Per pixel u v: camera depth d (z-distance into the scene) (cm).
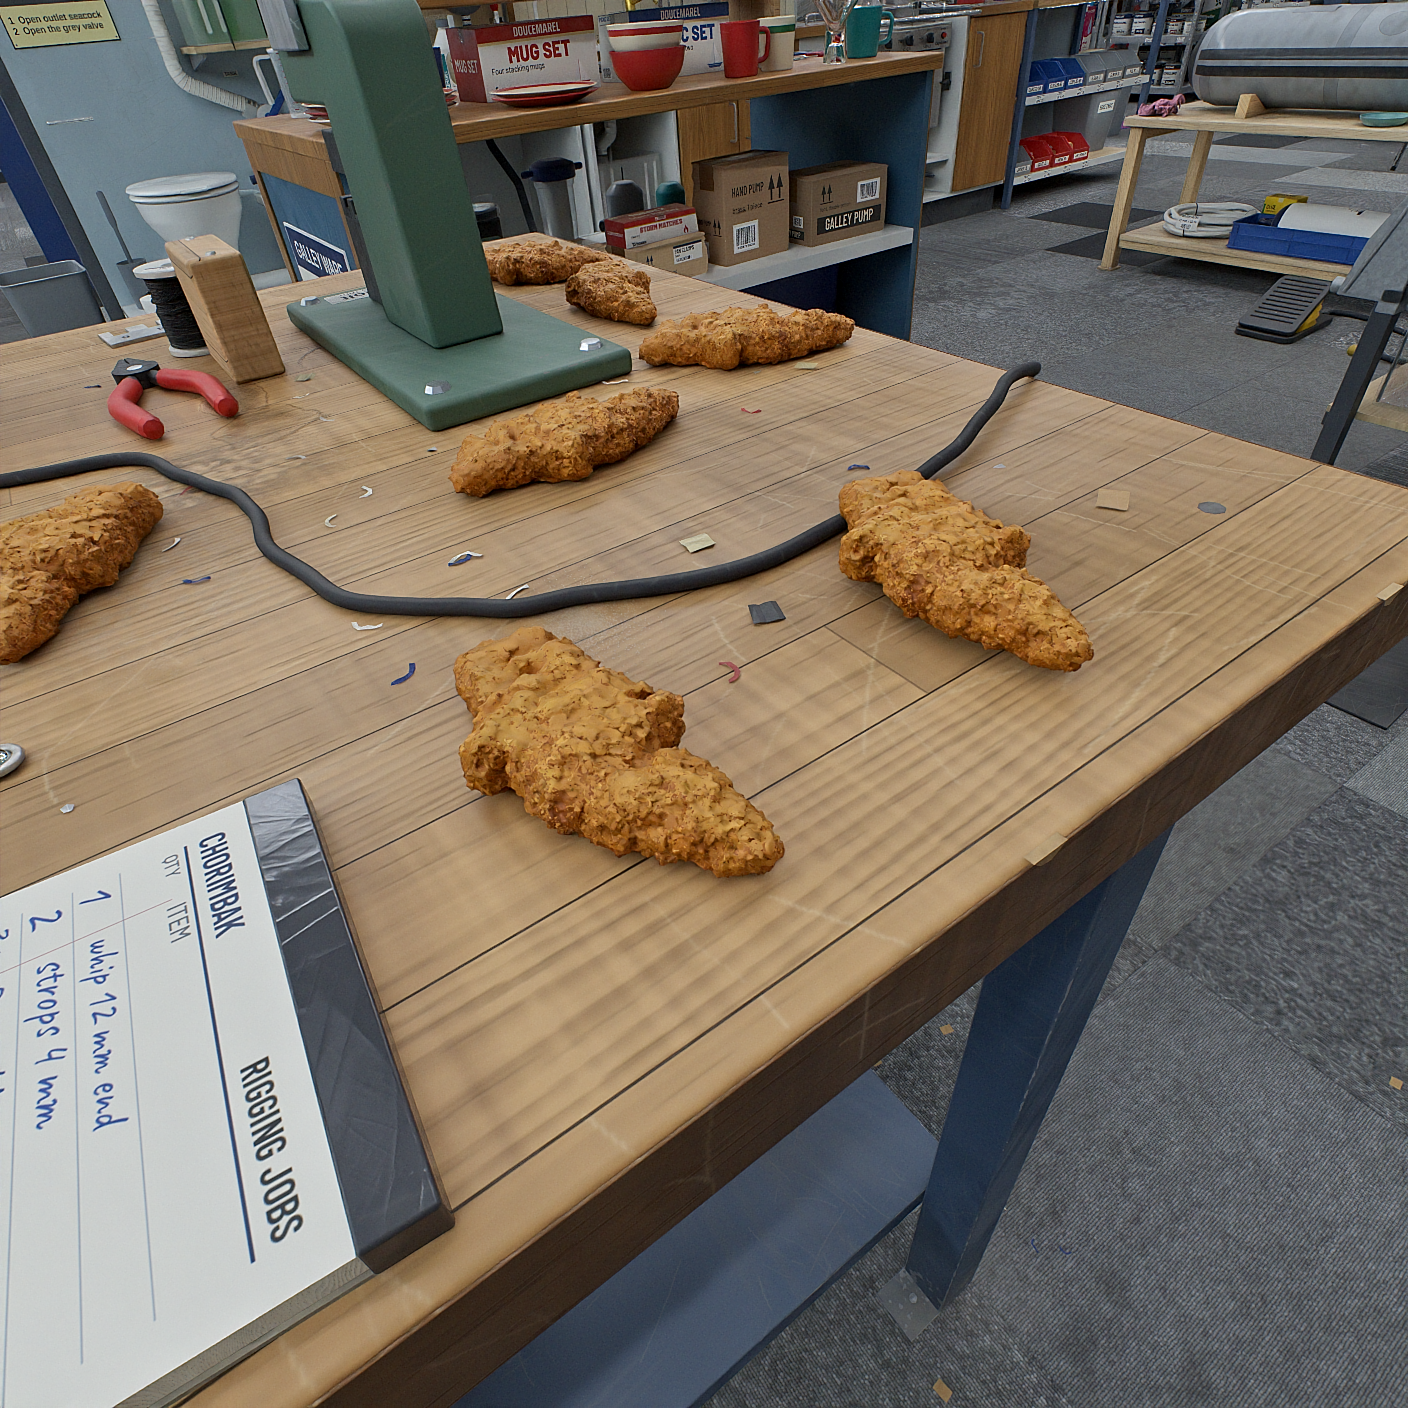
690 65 186.2
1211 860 125.4
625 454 37.6
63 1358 12.6
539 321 50.7
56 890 19.6
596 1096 16.0
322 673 27.0
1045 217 448.1
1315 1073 100.8
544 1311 16.0
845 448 37.3
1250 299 321.6
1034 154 482.6
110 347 58.0
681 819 19.1
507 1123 15.7
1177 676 24.1
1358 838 126.6
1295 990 109.0
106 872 19.9
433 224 45.0
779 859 20.0
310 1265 13.3
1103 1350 82.2
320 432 43.1
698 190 190.9
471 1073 16.5
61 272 335.2
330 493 37.4
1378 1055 102.0
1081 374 275.4
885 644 26.2
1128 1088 101.0
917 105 196.6
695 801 19.2
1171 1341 82.4
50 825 22.6
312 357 53.0
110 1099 15.6
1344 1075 100.4
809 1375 82.3
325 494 37.4
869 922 18.5
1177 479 33.0
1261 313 289.4
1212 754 23.6
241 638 28.9
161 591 31.8
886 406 40.6
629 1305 70.8
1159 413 248.0
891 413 39.9
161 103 291.1
